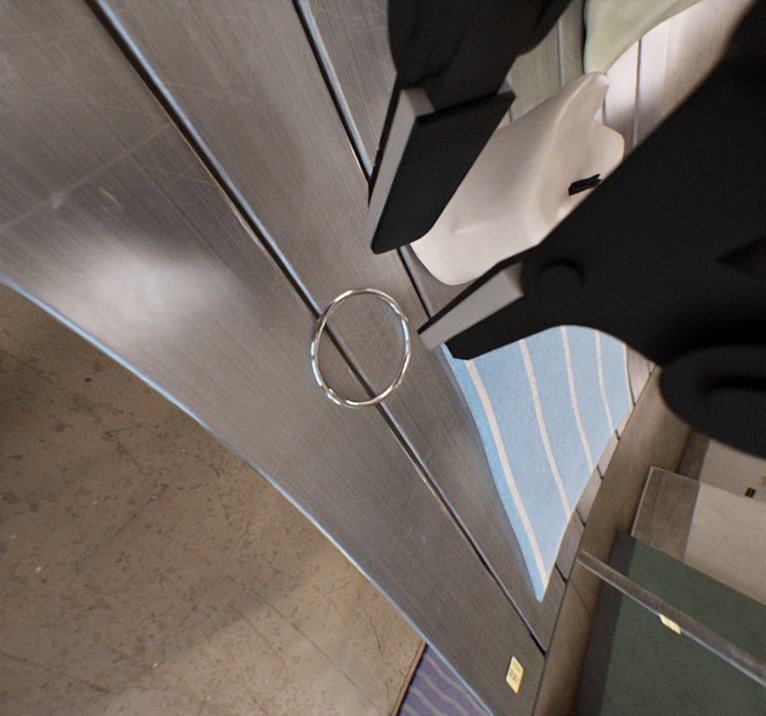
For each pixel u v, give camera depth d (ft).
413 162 0.192
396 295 0.570
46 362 1.962
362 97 0.485
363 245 0.511
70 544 2.132
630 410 1.533
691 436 14.360
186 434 2.395
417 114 0.170
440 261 0.566
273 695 3.130
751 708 7.140
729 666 7.495
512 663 0.959
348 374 0.518
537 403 0.954
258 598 2.918
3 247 0.294
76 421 2.058
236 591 2.788
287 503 2.977
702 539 9.510
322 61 0.451
